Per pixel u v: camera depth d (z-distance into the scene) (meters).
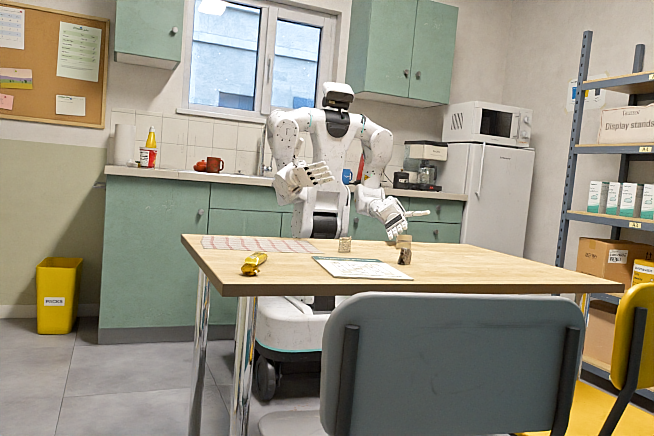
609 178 3.160
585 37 2.819
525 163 3.465
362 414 0.679
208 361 2.567
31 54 2.853
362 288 1.127
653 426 1.187
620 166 3.041
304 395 2.273
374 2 3.243
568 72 3.489
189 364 2.507
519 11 3.949
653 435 1.141
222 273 1.108
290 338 2.115
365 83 3.279
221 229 2.774
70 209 3.015
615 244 2.693
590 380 2.772
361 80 3.321
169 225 2.670
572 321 0.753
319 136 2.180
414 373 0.694
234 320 2.854
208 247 1.425
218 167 2.953
